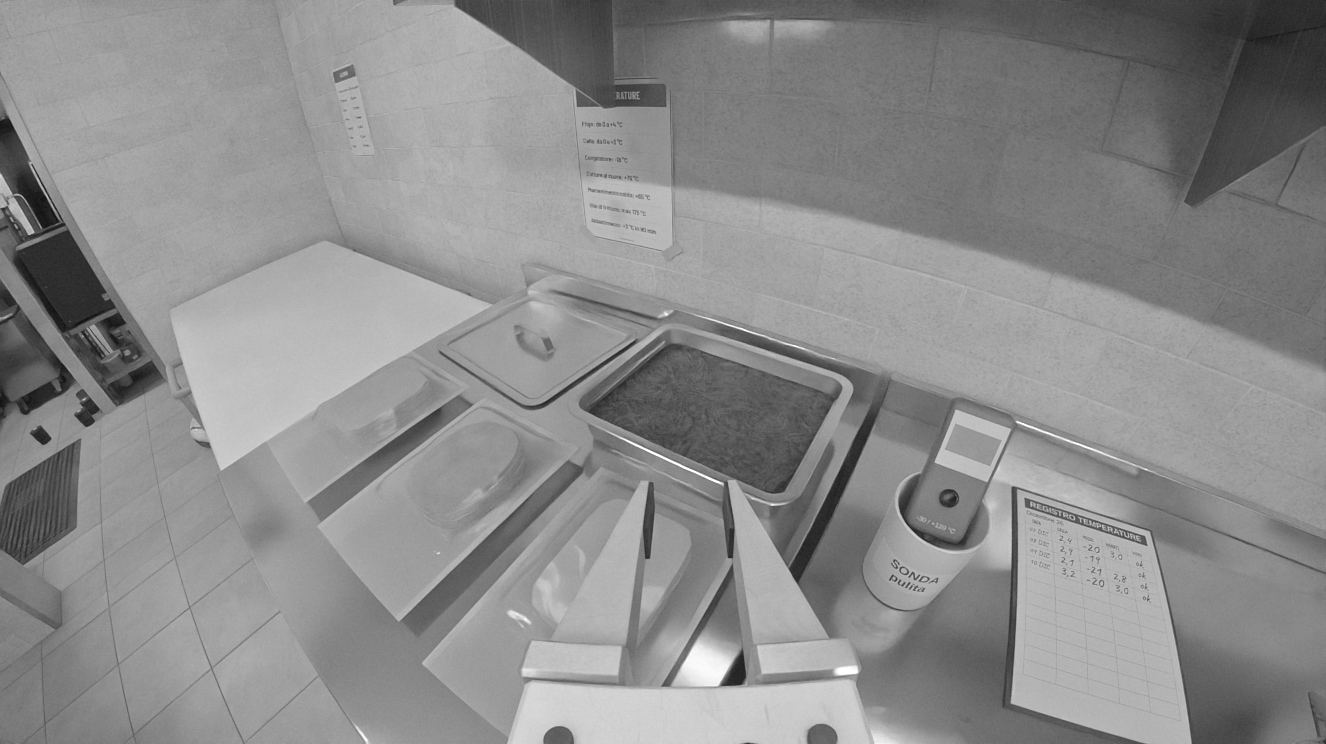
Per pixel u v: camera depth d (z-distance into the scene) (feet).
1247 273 1.055
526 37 1.565
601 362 2.505
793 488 1.560
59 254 4.899
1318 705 0.769
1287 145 0.607
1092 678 1.064
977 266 1.676
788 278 2.219
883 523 1.347
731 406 2.056
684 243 2.448
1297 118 0.571
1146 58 0.961
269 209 4.415
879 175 1.709
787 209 2.021
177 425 6.054
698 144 2.072
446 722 1.061
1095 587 1.319
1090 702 1.006
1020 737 0.980
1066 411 1.734
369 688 1.106
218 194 3.832
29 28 1.734
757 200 2.077
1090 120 1.164
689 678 1.218
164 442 5.683
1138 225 1.232
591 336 2.753
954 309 1.828
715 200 2.198
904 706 1.109
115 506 4.491
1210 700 0.914
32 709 2.178
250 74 3.612
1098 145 1.189
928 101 1.446
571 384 2.377
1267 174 0.889
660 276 2.670
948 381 2.018
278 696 3.068
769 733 0.250
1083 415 1.693
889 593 1.342
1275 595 1.130
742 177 2.051
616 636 0.366
